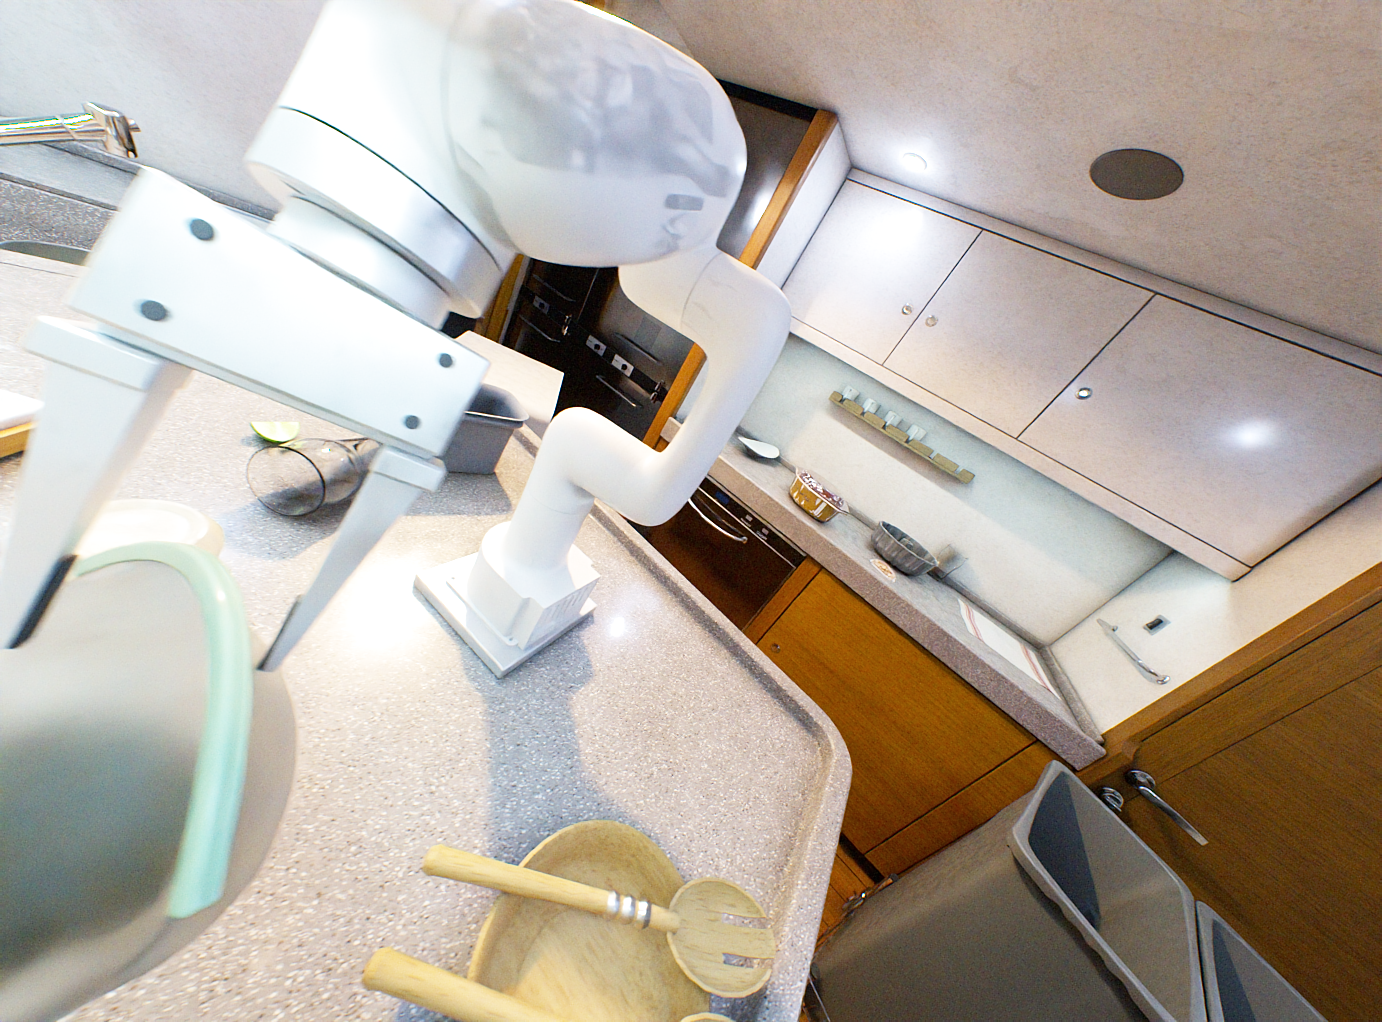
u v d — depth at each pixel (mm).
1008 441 1325
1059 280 1227
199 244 120
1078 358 1222
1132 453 1182
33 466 120
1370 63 531
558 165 121
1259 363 1046
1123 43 663
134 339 126
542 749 419
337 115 120
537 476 438
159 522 258
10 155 859
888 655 1321
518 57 110
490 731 409
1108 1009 621
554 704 464
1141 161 831
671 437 1662
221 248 123
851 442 1891
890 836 1382
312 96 120
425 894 299
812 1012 961
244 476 508
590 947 315
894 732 1335
